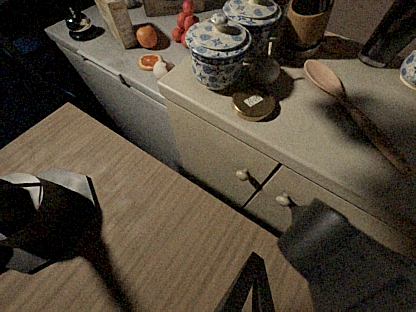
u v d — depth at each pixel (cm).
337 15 59.0
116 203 37.8
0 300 30.1
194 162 60.9
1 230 27.3
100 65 50.5
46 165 41.5
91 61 54.9
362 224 32.1
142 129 77.6
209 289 31.4
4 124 145.9
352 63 39.7
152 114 58.4
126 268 32.6
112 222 36.1
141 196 38.6
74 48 54.3
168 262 33.1
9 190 29.9
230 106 33.3
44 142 44.2
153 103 51.3
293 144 29.7
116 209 37.3
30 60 127.3
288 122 31.8
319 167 27.9
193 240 34.9
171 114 43.9
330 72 36.5
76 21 51.3
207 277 32.2
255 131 30.8
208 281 31.9
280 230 61.4
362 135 30.8
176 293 31.0
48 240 33.6
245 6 31.8
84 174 40.6
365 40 59.6
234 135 33.9
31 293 30.6
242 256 33.8
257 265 12.3
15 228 27.6
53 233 32.7
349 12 56.9
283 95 34.8
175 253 33.8
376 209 26.6
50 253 32.6
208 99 34.0
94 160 42.3
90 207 36.5
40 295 30.5
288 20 35.8
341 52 41.4
